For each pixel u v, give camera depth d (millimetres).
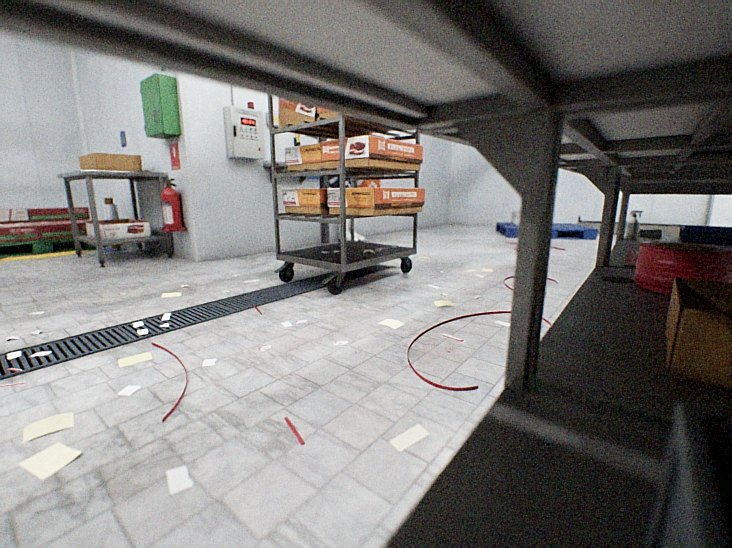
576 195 5835
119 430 945
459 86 619
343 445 891
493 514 452
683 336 770
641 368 826
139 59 380
